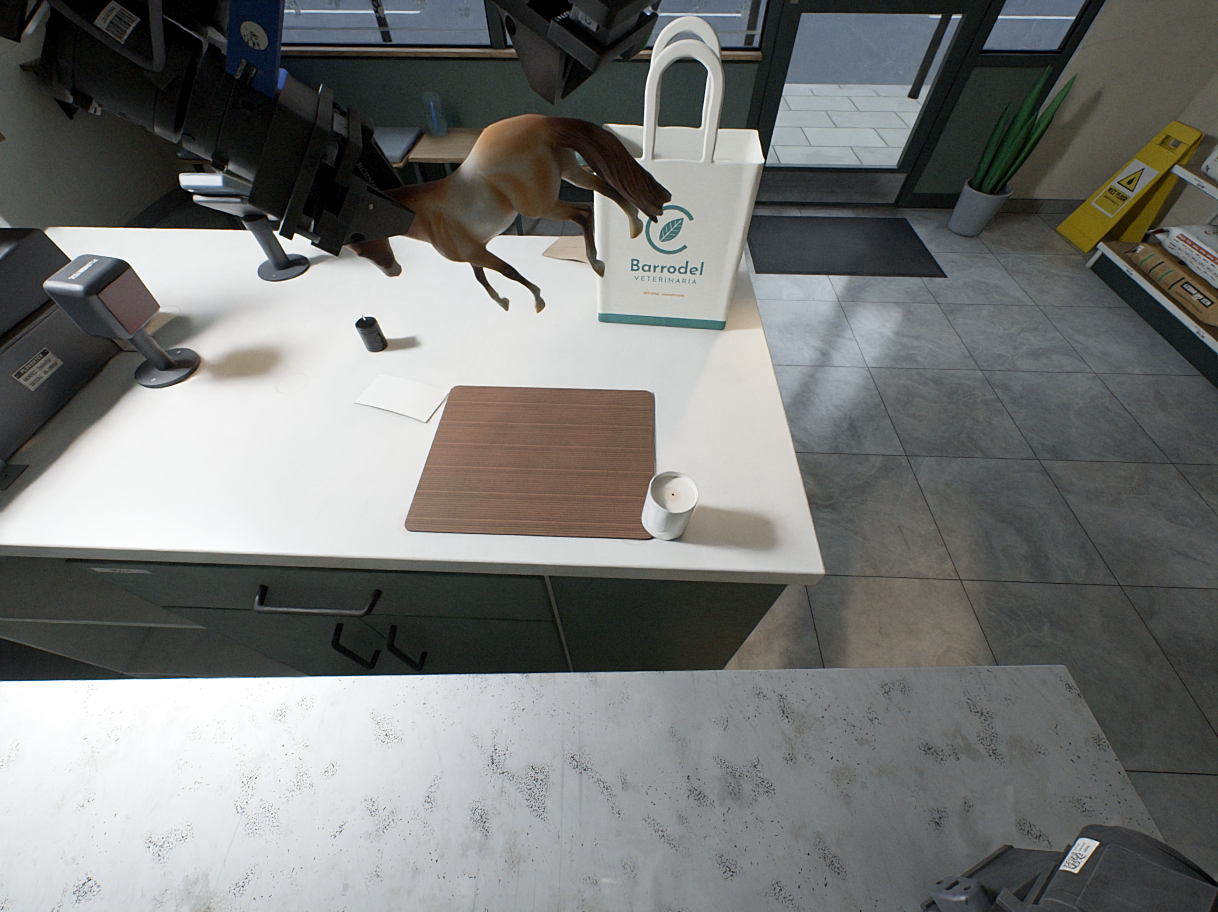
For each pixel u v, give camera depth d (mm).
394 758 433
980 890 331
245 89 263
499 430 688
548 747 439
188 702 462
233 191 781
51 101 2382
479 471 643
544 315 859
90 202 2568
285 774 426
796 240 2790
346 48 2499
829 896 377
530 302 884
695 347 805
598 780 423
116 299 646
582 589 663
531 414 707
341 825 404
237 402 726
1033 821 405
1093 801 414
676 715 455
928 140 2743
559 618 769
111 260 647
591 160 304
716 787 420
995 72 2496
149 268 954
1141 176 2493
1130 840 267
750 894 377
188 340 816
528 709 458
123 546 578
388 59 2541
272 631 824
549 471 643
